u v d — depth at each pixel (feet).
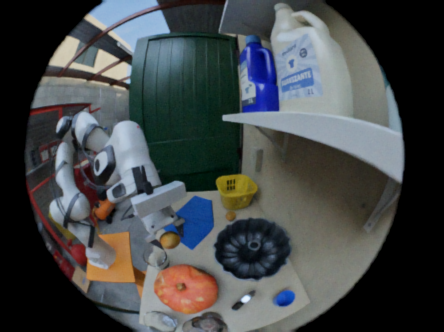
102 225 3.365
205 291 0.484
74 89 2.430
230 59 2.313
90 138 0.764
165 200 0.516
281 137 1.310
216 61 2.263
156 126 2.413
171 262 0.942
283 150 1.237
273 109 0.830
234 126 2.860
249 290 0.580
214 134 2.850
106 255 0.747
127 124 0.694
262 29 0.739
